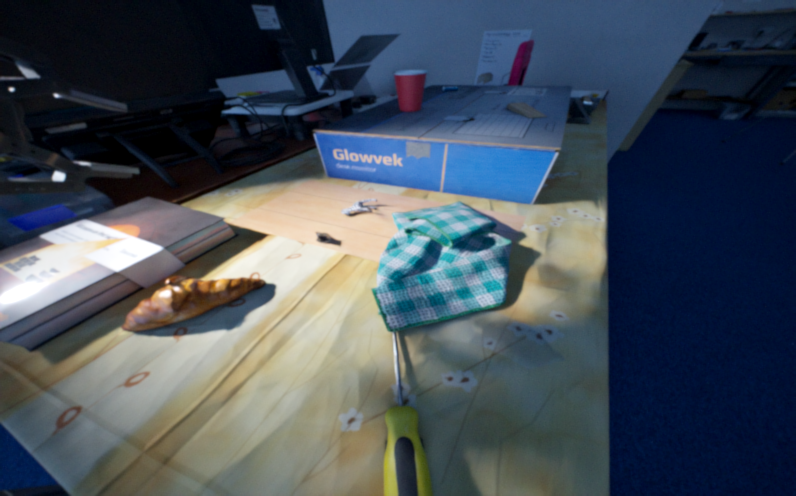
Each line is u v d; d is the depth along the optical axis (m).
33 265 0.360
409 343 0.296
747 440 0.751
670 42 1.064
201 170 0.713
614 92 1.247
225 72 0.721
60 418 0.247
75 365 0.291
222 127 1.079
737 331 1.015
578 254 0.399
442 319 0.312
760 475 0.692
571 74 1.256
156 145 0.686
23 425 0.244
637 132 2.377
